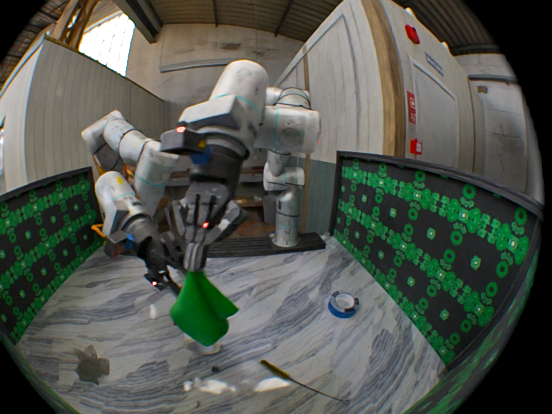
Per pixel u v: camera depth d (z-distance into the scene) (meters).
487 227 0.158
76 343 0.251
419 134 0.752
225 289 0.688
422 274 0.393
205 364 0.357
